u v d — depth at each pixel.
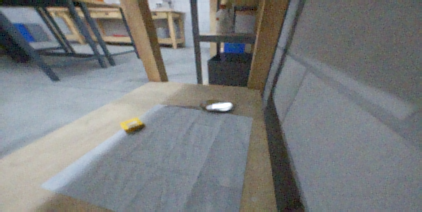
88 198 0.208
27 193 0.214
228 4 0.763
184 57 2.329
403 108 0.114
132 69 1.615
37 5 1.379
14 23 3.641
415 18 0.115
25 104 0.864
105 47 1.584
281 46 0.572
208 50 3.118
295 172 0.284
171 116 0.403
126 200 0.207
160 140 0.317
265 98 0.753
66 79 1.274
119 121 0.380
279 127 0.430
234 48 1.400
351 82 0.173
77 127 0.354
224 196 0.215
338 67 0.201
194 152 0.290
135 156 0.277
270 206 0.205
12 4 1.299
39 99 0.925
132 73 1.478
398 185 0.110
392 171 0.115
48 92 1.023
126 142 0.311
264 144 0.315
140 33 0.522
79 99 0.936
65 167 0.254
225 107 0.446
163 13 2.726
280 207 0.329
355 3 0.187
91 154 0.278
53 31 2.063
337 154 0.178
